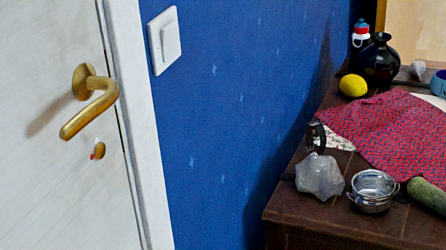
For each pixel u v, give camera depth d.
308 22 1.732
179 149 1.017
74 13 0.681
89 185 0.772
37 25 0.624
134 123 0.828
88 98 0.730
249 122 1.359
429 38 3.443
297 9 1.593
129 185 0.880
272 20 1.397
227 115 1.214
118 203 0.852
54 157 0.691
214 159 1.185
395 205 1.379
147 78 0.842
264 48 1.374
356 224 1.331
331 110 1.775
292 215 1.373
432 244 1.257
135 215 0.913
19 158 0.633
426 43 3.383
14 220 0.641
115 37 0.748
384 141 1.602
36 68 0.635
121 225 0.871
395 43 2.527
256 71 1.346
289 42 1.570
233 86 1.219
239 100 1.268
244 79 1.277
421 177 1.380
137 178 0.876
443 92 1.777
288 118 1.692
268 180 1.598
